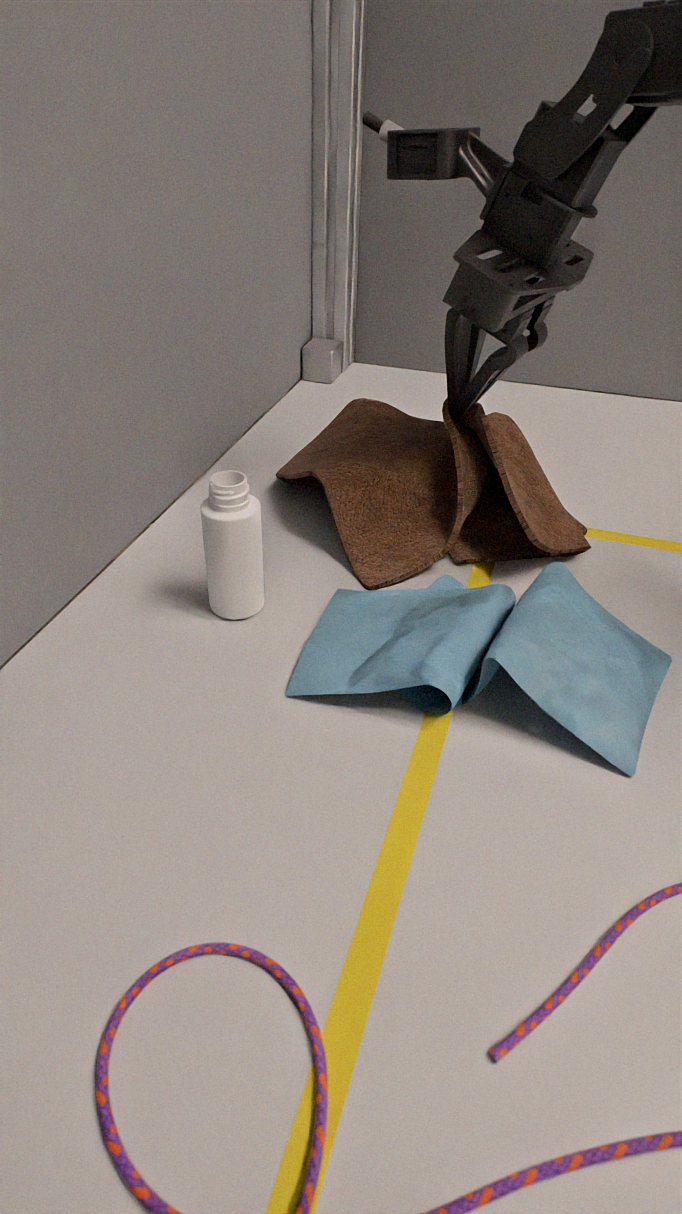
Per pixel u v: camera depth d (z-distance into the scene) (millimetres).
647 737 402
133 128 459
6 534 418
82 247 434
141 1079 265
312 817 355
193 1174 244
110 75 430
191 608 486
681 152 681
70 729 398
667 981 297
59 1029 278
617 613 492
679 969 301
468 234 770
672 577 527
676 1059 275
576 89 389
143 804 359
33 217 392
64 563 476
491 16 669
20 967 296
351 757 386
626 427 741
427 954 303
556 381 824
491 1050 271
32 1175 243
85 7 401
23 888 323
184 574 518
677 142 678
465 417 532
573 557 546
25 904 317
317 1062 266
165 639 460
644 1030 282
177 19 482
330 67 700
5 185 370
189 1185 242
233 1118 256
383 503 533
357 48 688
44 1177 243
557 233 434
